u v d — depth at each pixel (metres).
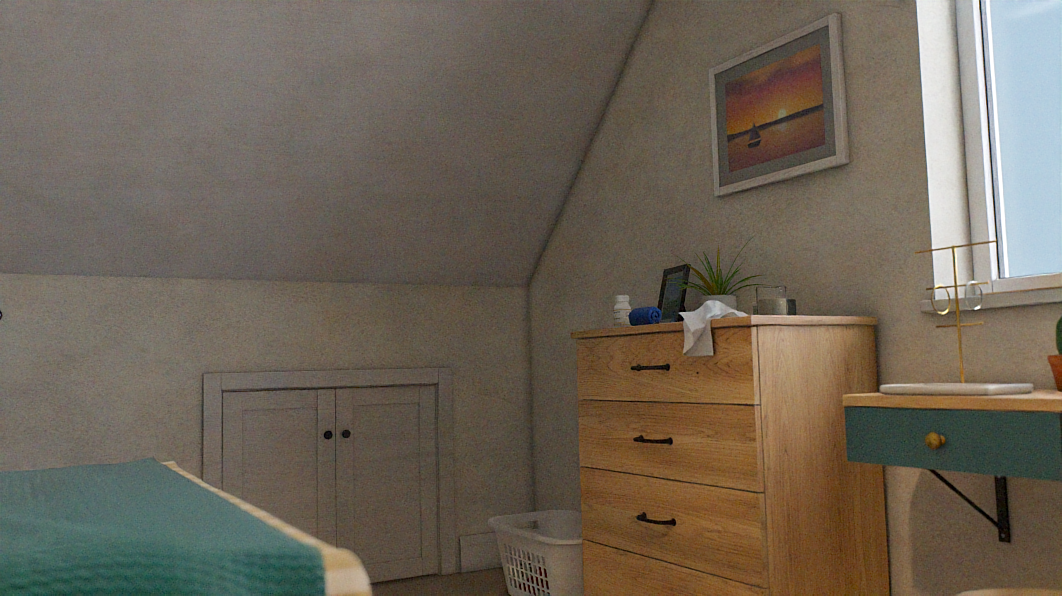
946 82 2.321
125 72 2.700
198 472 3.236
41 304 3.032
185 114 2.858
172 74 2.758
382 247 3.526
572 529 3.505
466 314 3.830
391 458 3.619
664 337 2.425
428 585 3.494
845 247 2.469
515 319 3.948
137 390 3.158
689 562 2.319
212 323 3.305
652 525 2.455
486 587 3.438
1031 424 1.627
